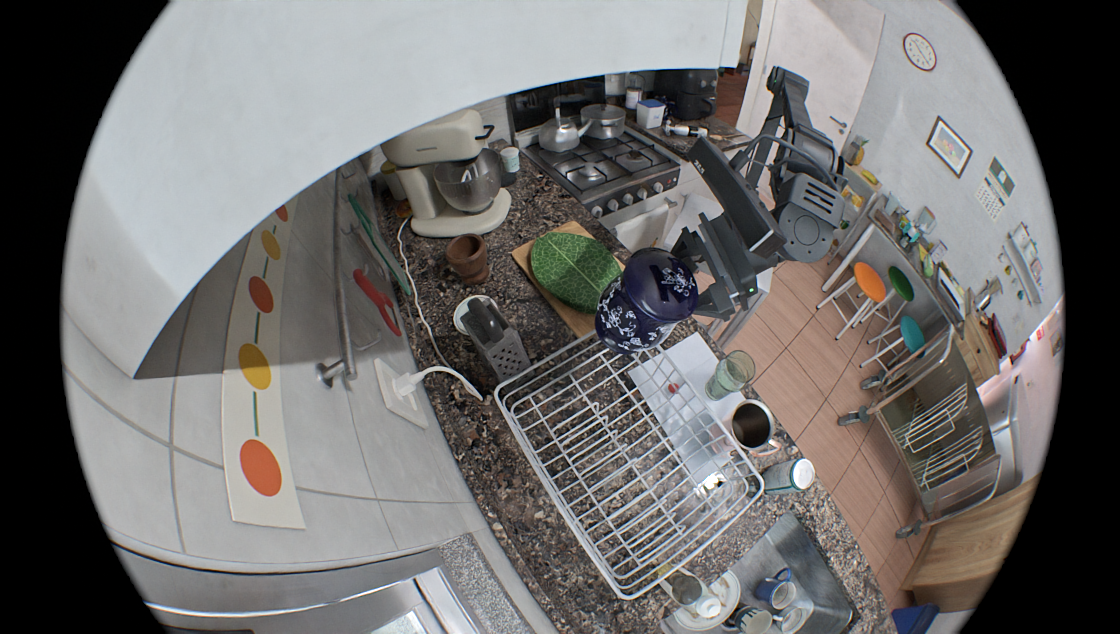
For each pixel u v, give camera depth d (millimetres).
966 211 651
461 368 686
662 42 84
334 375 262
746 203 199
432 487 350
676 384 618
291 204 280
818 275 1889
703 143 234
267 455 118
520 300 775
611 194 1085
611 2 64
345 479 190
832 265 1940
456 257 781
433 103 69
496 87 75
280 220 242
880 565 736
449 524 323
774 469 472
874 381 1264
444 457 469
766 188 2318
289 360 192
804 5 898
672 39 84
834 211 186
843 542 384
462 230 884
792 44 1244
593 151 1208
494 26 59
